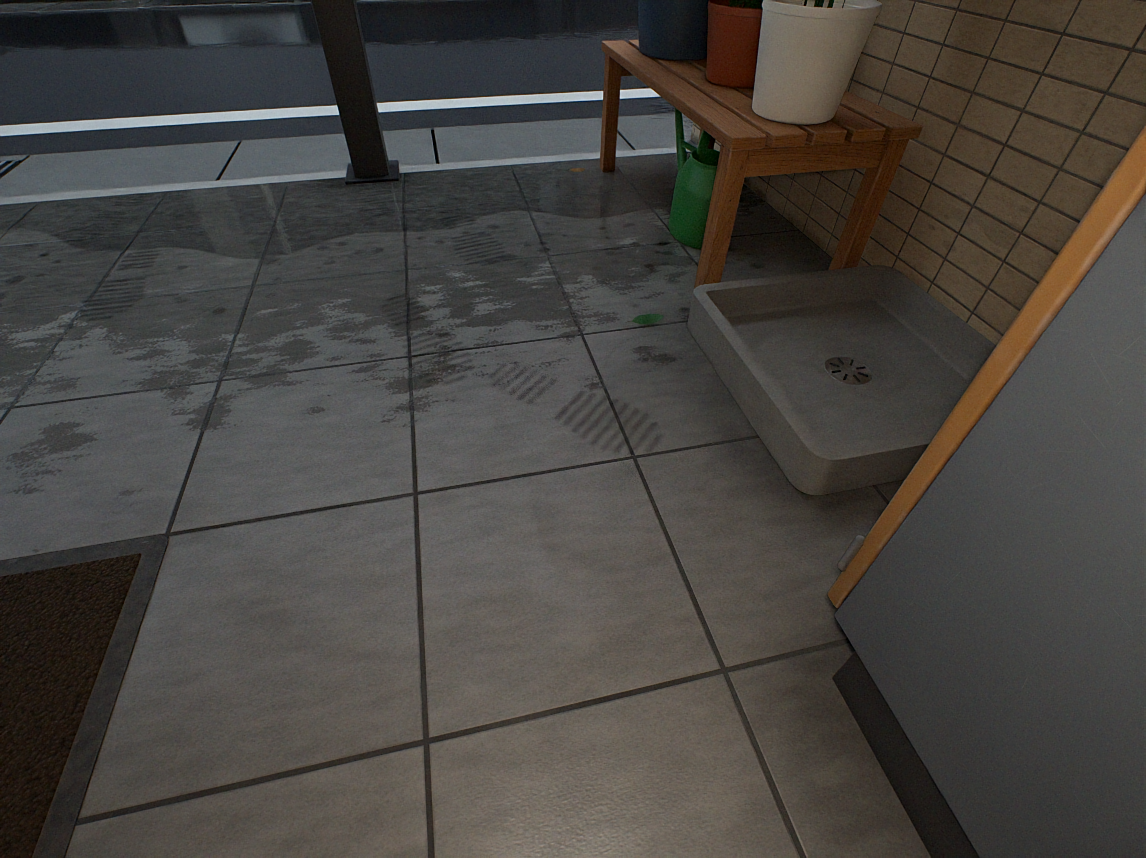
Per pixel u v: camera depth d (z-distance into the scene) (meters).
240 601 0.611
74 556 0.647
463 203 1.378
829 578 0.637
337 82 1.322
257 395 0.857
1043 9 0.716
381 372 0.900
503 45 2.831
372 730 0.519
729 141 0.847
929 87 0.897
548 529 0.683
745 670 0.561
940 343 0.913
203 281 1.101
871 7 0.773
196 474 0.742
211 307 1.034
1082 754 0.306
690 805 0.478
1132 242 0.249
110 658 0.562
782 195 1.329
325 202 1.378
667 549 0.664
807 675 0.558
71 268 1.136
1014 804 0.354
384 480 0.737
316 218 1.312
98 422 0.812
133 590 0.617
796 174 1.265
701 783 0.490
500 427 0.810
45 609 0.595
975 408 0.343
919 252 0.967
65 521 0.685
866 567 0.468
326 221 1.300
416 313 1.024
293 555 0.654
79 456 0.763
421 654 0.571
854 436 0.777
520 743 0.512
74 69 2.437
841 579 0.503
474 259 1.172
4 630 0.578
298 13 3.520
